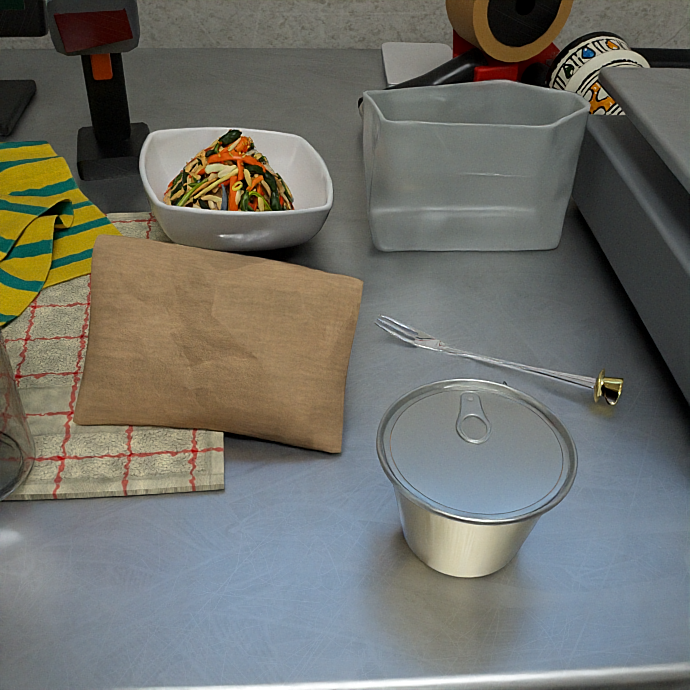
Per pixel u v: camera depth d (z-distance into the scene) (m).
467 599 0.370
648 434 0.456
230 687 0.334
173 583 0.372
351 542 0.393
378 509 0.409
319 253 0.589
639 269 0.519
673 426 0.461
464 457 0.360
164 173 0.615
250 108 0.785
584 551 0.392
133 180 0.667
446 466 0.356
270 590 0.371
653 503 0.417
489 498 0.342
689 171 0.466
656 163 0.556
